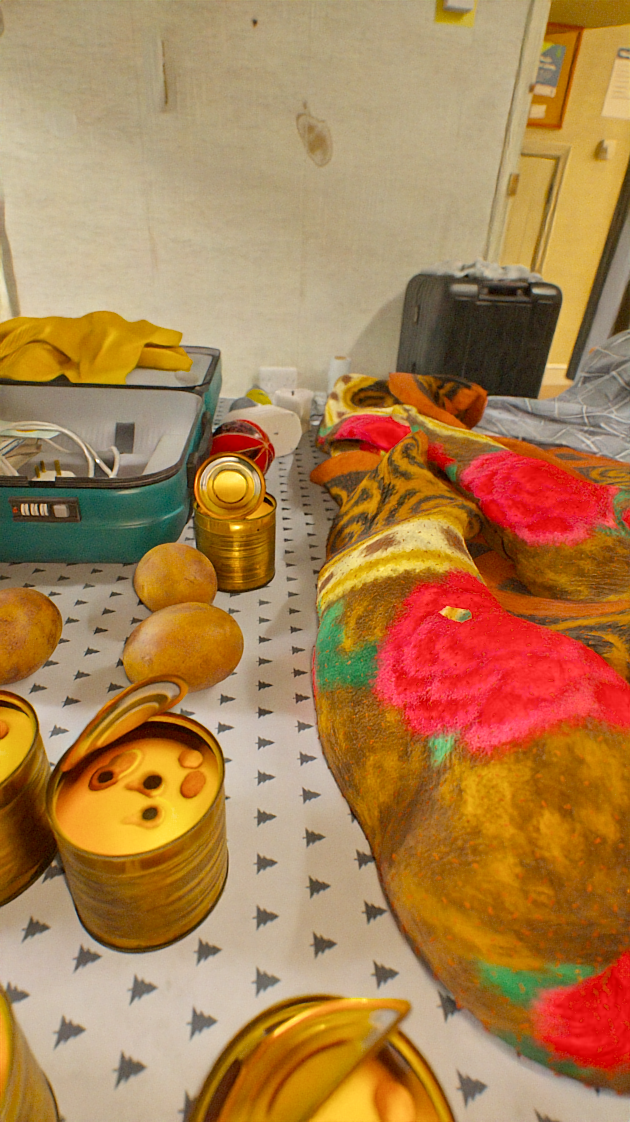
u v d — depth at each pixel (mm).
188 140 1773
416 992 271
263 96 1748
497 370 1885
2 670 404
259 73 1718
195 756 298
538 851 233
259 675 463
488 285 1751
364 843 338
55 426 761
